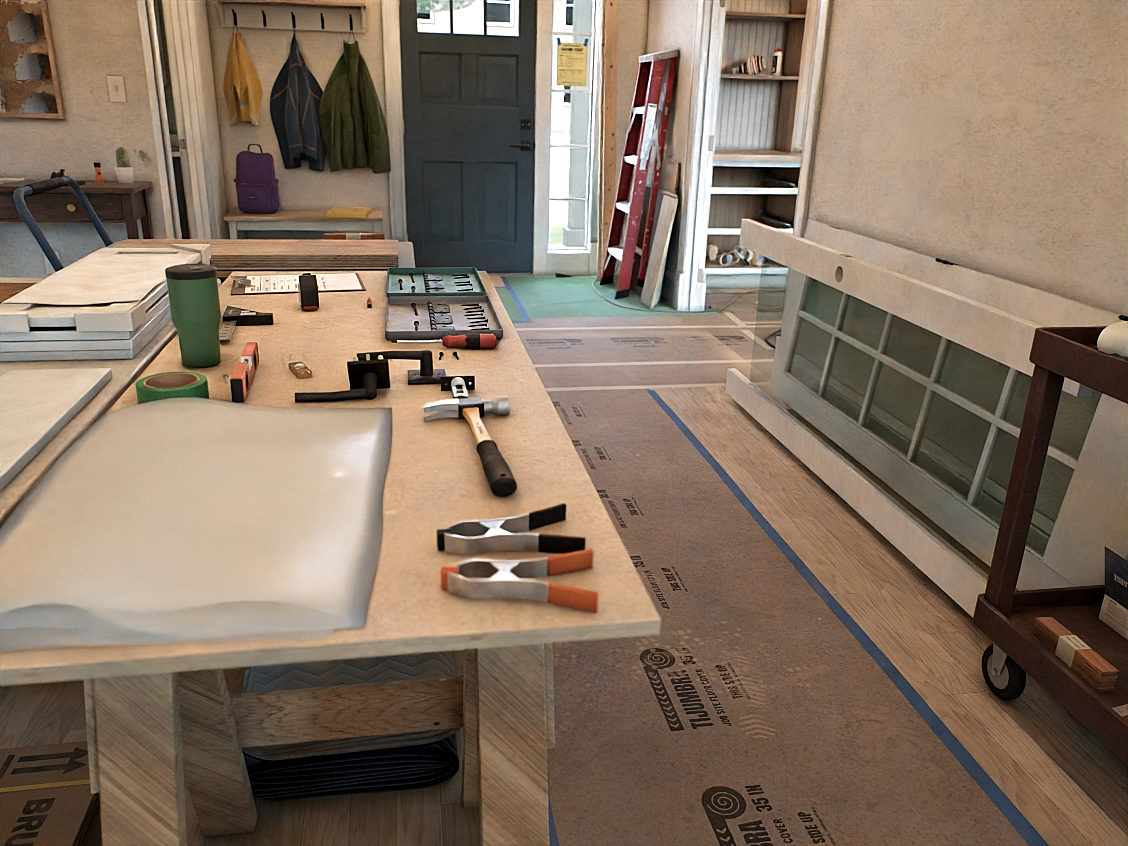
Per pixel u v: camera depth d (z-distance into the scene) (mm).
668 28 5712
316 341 1791
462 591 897
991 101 2641
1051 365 1754
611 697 1994
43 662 780
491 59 6093
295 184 6142
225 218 5768
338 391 1448
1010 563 1936
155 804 1097
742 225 3721
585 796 1710
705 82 5176
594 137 6369
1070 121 2335
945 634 2270
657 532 2757
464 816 1655
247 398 1453
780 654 2167
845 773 1789
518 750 1173
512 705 1168
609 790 1727
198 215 5499
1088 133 2276
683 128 5483
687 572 2529
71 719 1877
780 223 6351
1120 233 2186
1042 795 1748
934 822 1674
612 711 1948
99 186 4115
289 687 1714
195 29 5245
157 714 1092
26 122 4236
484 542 979
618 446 3426
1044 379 1794
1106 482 2151
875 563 2610
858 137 3408
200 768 1472
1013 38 2539
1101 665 1765
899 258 3085
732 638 2225
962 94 2775
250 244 2846
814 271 3087
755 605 2374
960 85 2783
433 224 6398
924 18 2959
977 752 1859
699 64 5140
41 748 1737
